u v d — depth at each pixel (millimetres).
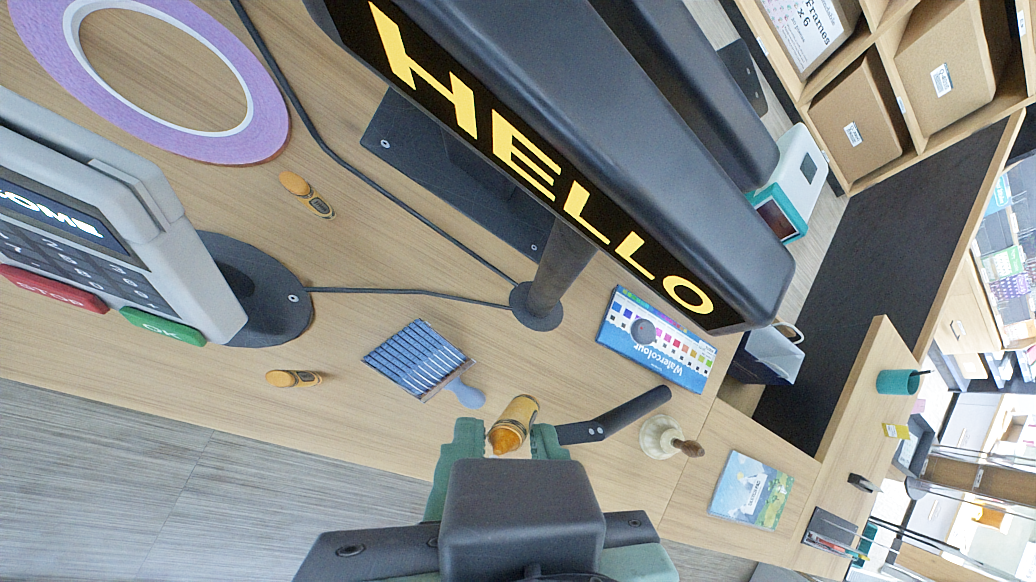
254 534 908
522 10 101
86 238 183
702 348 585
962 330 2331
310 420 356
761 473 751
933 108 1339
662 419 581
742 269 164
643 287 528
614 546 107
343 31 110
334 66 318
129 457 776
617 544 107
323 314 346
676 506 650
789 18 1288
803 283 1873
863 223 1602
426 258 381
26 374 265
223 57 282
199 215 294
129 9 259
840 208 1918
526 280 439
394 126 344
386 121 340
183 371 305
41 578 744
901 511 3202
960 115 1327
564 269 254
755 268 168
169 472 811
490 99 111
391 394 387
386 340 363
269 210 314
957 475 1804
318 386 354
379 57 114
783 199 411
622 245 164
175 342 300
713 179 146
